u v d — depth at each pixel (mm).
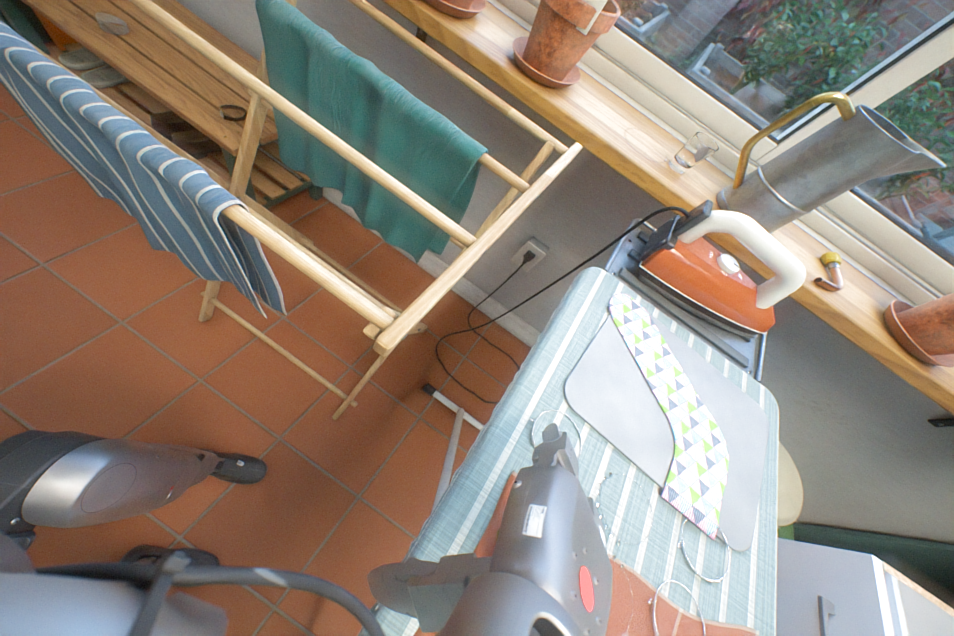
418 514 1033
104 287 1033
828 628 485
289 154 669
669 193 572
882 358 582
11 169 1100
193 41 383
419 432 1145
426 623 179
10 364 882
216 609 110
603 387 401
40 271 998
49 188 1112
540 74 554
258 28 1025
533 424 350
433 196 561
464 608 137
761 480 416
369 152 553
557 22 503
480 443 331
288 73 525
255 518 903
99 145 336
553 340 414
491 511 301
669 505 363
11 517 322
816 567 548
